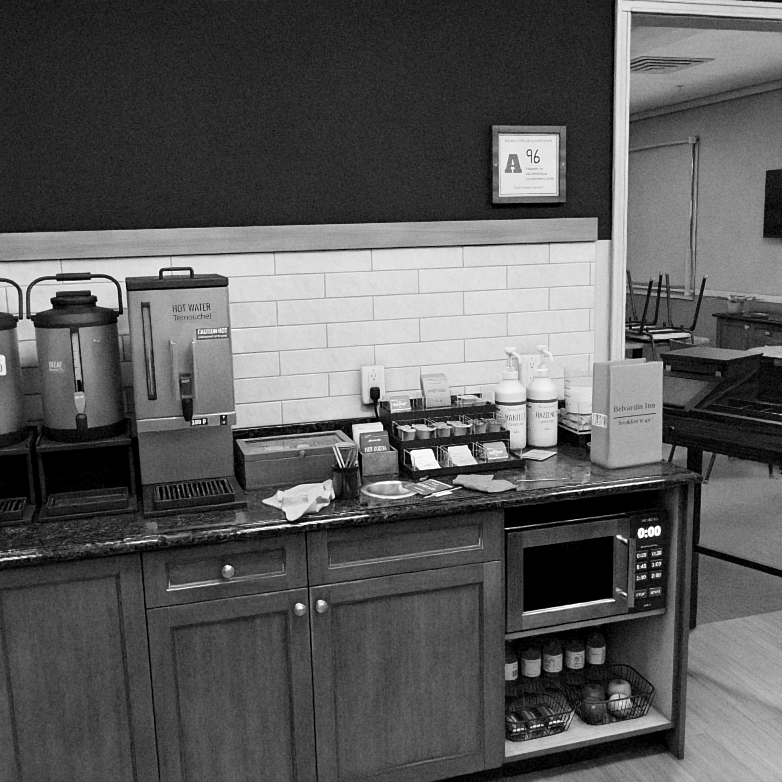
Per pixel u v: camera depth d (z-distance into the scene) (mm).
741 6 3003
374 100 2718
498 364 2970
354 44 2674
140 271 2597
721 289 8348
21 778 2126
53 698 2119
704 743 2765
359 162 2736
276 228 2677
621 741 2719
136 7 2487
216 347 2341
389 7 2685
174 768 2227
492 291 2921
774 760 2666
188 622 2176
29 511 2268
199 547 2153
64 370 2293
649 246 9367
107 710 2161
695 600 3535
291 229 2690
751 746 2741
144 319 2277
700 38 5637
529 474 2522
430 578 2344
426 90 2759
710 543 4480
